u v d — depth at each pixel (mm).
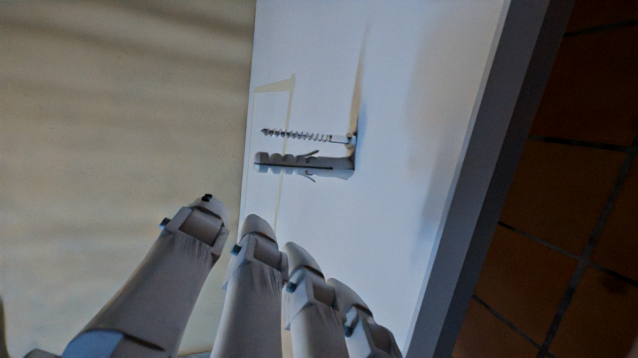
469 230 118
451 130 109
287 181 354
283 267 74
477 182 111
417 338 129
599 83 579
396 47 146
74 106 741
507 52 96
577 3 622
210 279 1039
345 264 189
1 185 734
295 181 318
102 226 857
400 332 132
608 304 549
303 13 322
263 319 52
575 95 617
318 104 257
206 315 1078
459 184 108
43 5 662
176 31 769
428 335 131
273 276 66
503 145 125
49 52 689
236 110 894
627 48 541
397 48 145
